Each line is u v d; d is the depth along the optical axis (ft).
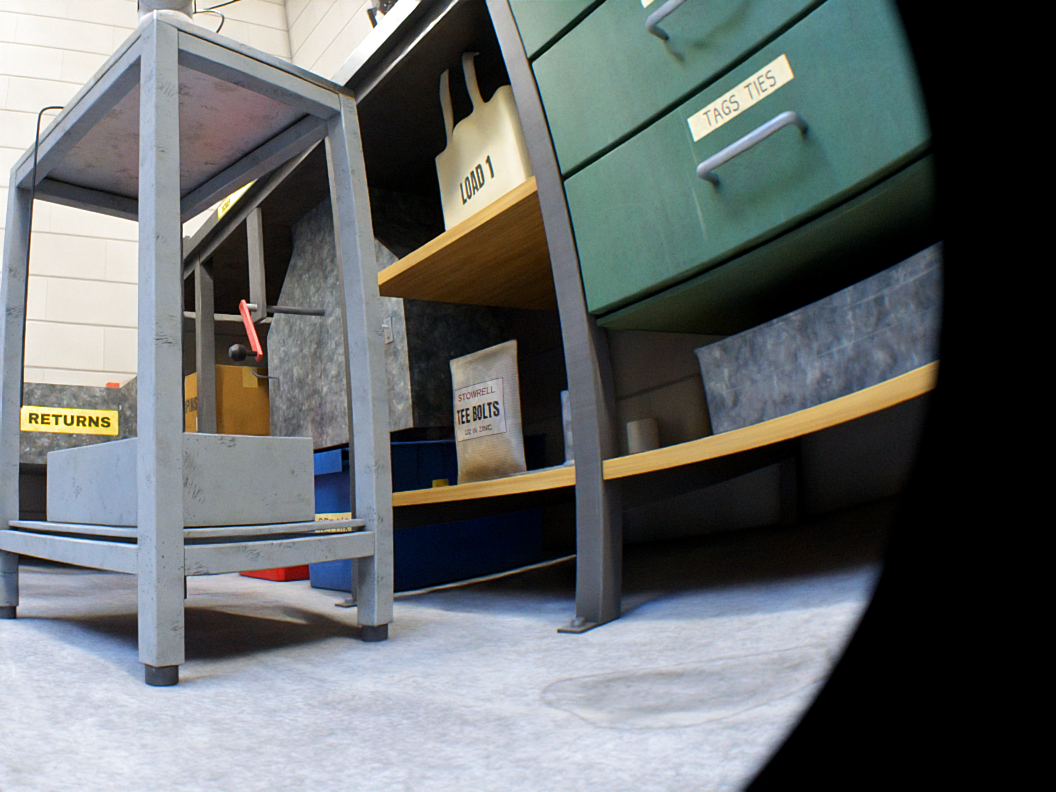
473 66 3.422
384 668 1.873
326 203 5.344
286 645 2.409
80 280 8.193
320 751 1.187
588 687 1.234
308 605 3.465
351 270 2.802
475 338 4.342
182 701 1.665
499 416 3.167
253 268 5.208
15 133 8.540
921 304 1.019
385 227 4.906
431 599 3.191
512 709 1.234
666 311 2.029
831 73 1.152
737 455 2.312
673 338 3.754
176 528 2.016
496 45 3.455
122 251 8.456
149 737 1.343
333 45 8.929
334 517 4.090
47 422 5.589
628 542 3.820
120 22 9.533
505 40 2.651
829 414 1.149
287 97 2.898
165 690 1.789
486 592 3.125
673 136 1.803
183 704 1.633
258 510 2.461
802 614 1.067
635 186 1.975
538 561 3.964
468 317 4.376
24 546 2.817
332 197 4.115
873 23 0.961
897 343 1.110
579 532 2.028
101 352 7.995
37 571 5.637
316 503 4.330
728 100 1.563
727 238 1.583
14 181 3.691
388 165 4.852
